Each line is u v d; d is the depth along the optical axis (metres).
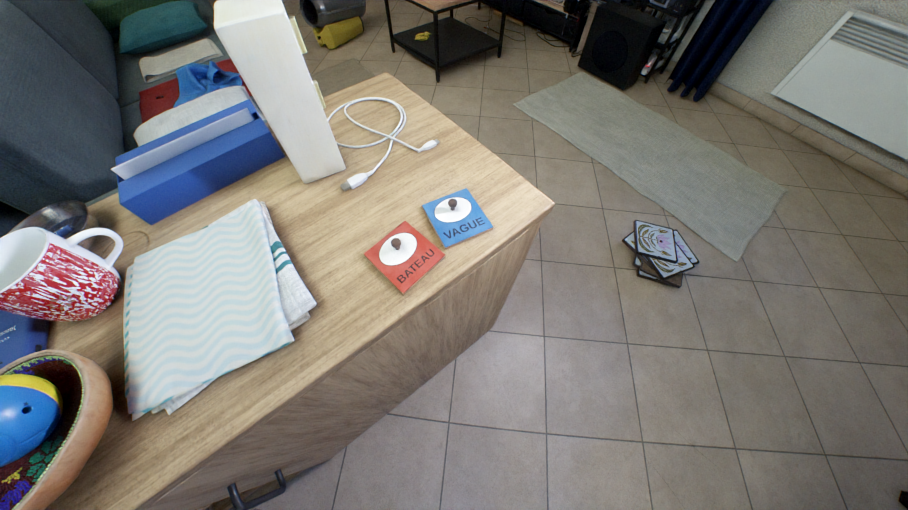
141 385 0.256
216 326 0.284
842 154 1.494
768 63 1.560
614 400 0.903
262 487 0.679
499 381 0.942
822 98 1.400
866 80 1.248
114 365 0.280
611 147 1.537
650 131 1.617
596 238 1.233
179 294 0.303
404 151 0.449
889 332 0.993
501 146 1.539
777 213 1.307
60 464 0.196
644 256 1.098
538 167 1.457
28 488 0.215
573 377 0.944
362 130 0.478
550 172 1.439
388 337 0.337
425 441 0.851
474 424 0.876
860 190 1.392
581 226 1.266
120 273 0.338
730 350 0.976
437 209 0.381
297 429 0.363
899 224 1.271
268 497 0.389
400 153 0.446
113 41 1.392
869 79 1.239
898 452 0.792
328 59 2.079
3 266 0.265
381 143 0.459
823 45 1.304
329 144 0.379
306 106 0.325
